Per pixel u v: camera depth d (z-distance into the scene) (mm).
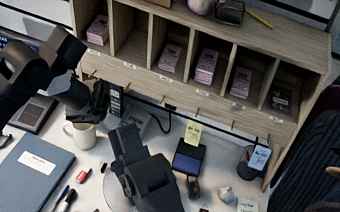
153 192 511
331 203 869
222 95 937
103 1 1023
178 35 1031
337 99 1197
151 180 523
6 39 1089
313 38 868
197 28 811
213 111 986
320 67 797
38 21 1166
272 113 938
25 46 575
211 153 1250
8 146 1107
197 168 1180
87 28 984
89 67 1008
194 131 1039
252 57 1010
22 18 1177
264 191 1178
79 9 905
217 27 816
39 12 1137
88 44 964
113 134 589
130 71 971
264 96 898
